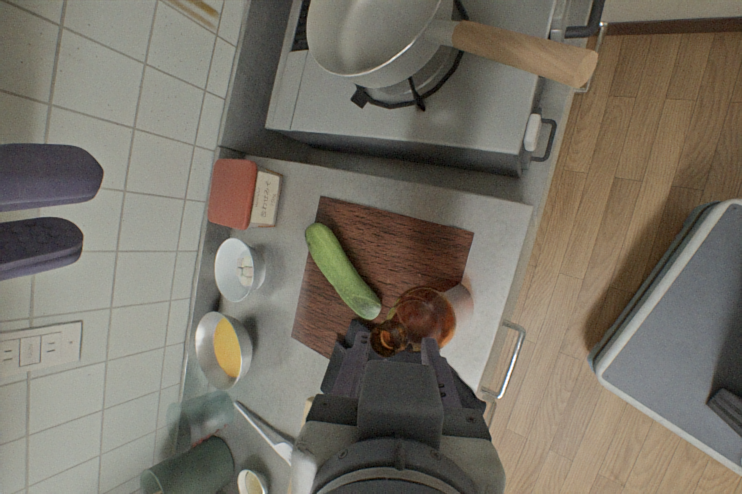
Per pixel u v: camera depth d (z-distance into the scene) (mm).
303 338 508
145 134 456
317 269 495
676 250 711
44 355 408
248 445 589
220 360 589
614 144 906
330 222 482
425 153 479
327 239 440
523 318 1039
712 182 782
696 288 648
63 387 441
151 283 523
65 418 452
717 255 630
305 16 536
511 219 349
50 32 337
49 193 78
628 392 709
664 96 839
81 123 386
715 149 779
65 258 98
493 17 354
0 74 313
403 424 105
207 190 573
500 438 1064
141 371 543
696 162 801
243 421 597
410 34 374
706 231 641
